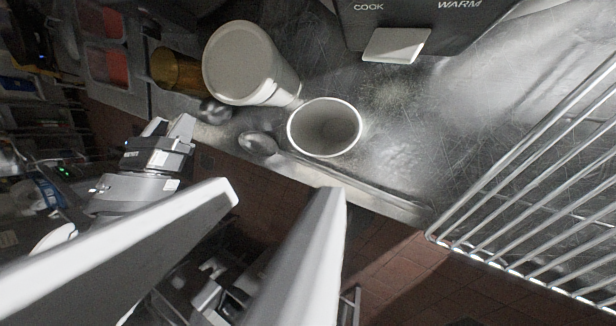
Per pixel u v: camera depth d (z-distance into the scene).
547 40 0.150
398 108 0.215
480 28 0.113
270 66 0.169
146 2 0.219
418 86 0.199
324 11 0.221
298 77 0.255
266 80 0.176
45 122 2.724
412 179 0.230
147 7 0.223
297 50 0.251
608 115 0.147
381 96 0.219
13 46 1.096
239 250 2.003
